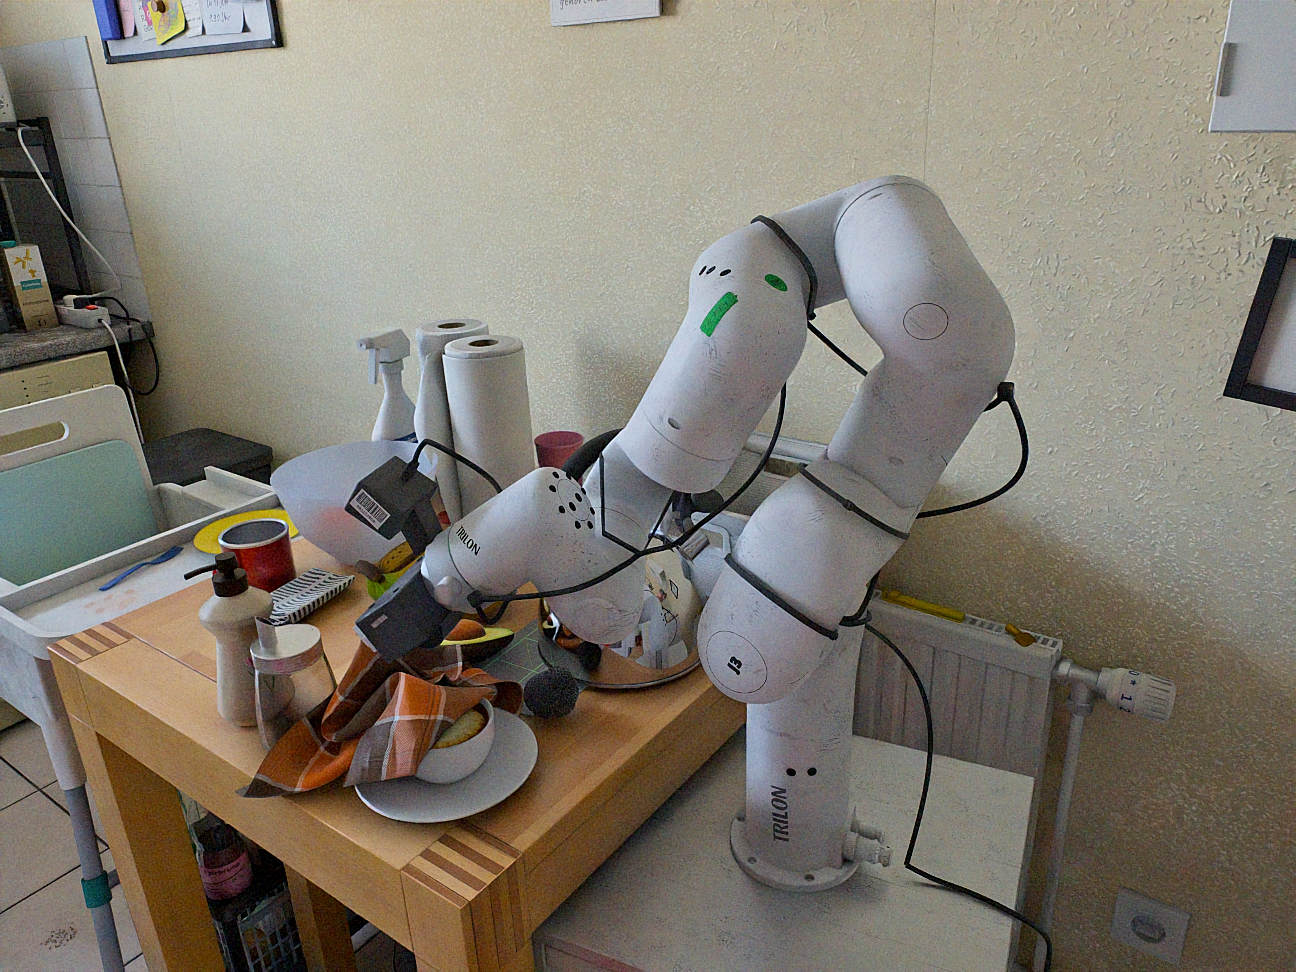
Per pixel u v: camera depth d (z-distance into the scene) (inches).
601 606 30.18
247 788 34.06
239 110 71.82
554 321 59.85
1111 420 42.15
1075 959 52.30
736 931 32.63
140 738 40.35
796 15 44.62
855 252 25.19
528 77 54.93
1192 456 40.69
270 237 74.69
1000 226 42.28
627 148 52.51
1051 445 44.06
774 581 27.04
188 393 90.47
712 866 35.41
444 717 32.60
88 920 66.86
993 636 46.84
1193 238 38.09
